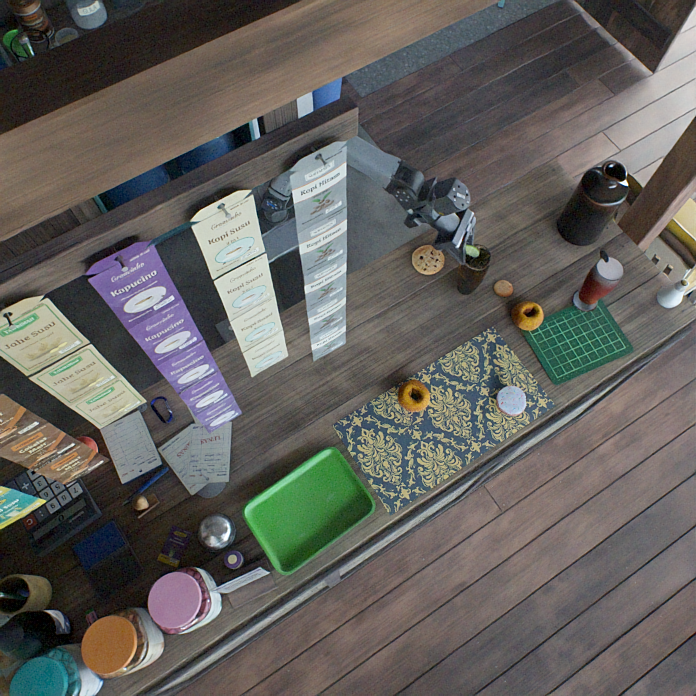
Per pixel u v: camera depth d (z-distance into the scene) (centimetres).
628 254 172.8
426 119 307.7
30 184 45.6
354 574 227.7
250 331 91.1
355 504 146.6
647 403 252.6
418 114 308.8
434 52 324.3
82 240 59.6
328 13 48.1
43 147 43.6
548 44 326.8
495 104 311.4
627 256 172.6
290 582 140.5
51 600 139.0
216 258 71.1
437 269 169.8
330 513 145.8
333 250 85.1
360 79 317.2
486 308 166.5
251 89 50.0
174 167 294.0
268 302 87.6
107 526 143.6
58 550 143.0
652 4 297.6
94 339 262.6
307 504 146.6
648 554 230.6
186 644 135.7
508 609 223.3
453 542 232.0
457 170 296.1
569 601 224.4
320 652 218.0
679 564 229.3
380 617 222.3
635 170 296.3
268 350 100.6
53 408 251.2
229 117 51.2
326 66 52.7
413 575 230.4
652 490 239.4
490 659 217.3
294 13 46.3
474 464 150.6
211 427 115.4
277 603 142.9
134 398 88.3
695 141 145.0
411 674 215.4
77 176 47.4
